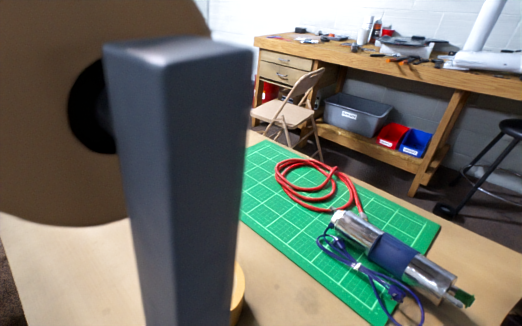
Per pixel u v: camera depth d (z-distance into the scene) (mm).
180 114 62
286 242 505
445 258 490
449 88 2203
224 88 69
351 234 479
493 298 431
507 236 1721
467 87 1575
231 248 103
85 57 96
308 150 2552
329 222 521
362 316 395
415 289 409
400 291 391
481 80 1527
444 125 1734
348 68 2719
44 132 95
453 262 484
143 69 60
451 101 1674
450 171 2319
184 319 98
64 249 483
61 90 94
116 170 122
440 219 573
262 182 660
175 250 80
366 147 2233
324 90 2973
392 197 629
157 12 108
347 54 1989
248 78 74
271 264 468
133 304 403
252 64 73
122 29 101
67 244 492
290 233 524
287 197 615
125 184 92
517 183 2098
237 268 405
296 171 703
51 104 94
